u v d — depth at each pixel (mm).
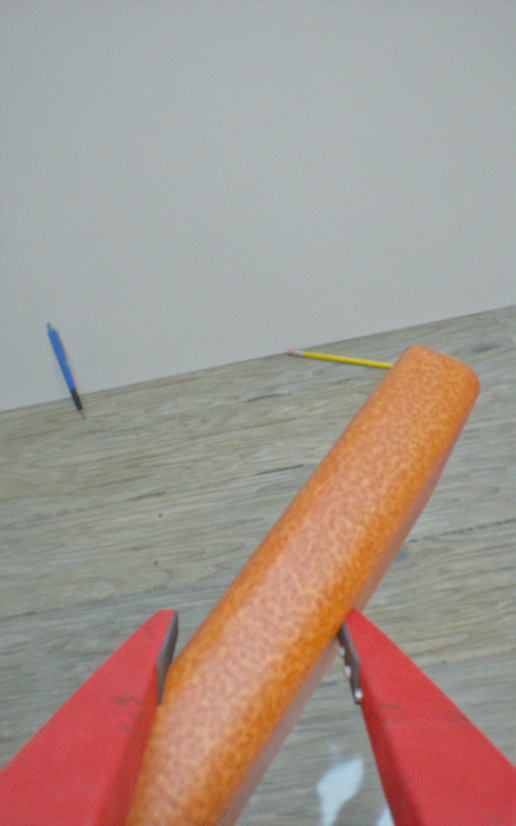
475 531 563
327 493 156
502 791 84
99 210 601
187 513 635
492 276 731
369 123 568
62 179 572
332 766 450
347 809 430
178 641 539
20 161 554
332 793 438
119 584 590
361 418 171
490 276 730
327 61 522
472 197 643
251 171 590
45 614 581
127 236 628
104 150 556
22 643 564
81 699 110
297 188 610
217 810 121
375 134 577
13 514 675
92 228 615
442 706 107
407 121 571
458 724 101
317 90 539
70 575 607
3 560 633
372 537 151
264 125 557
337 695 484
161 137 554
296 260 678
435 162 607
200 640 137
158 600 571
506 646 488
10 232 607
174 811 117
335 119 561
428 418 169
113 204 598
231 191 604
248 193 608
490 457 618
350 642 136
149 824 115
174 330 733
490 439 633
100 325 713
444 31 515
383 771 103
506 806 81
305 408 710
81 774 89
